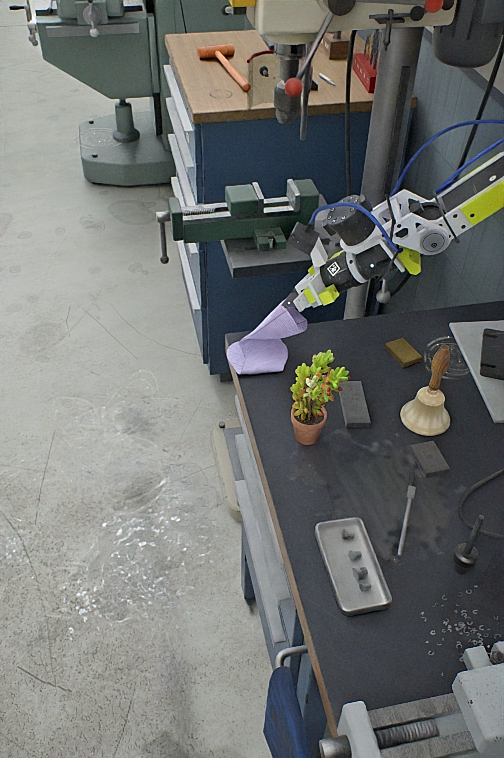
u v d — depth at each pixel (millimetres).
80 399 2478
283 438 1157
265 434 1163
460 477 1104
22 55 4886
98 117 4173
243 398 1224
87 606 1910
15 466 2256
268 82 1995
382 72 1443
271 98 1914
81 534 2075
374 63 1948
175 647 1831
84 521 2109
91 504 2154
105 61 3245
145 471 2250
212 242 2123
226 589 1954
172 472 2249
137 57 3262
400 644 905
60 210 3400
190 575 1983
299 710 925
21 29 5274
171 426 2392
